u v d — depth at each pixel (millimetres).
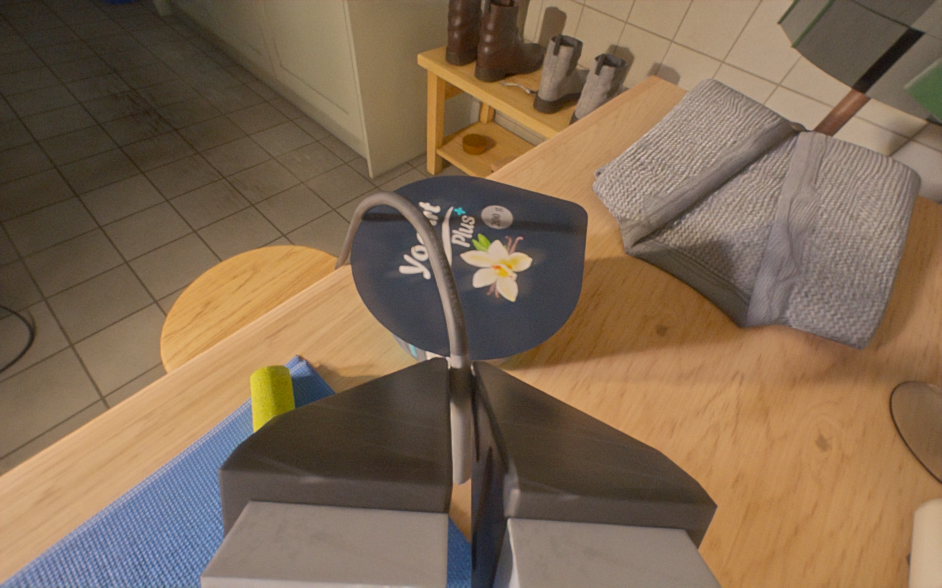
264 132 1517
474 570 61
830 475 184
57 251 1073
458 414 93
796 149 301
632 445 56
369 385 69
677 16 956
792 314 229
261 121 1559
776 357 223
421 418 56
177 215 1205
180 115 1518
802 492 178
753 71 917
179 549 137
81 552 133
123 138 1394
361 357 192
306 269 598
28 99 1464
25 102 1451
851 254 247
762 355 223
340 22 1020
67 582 128
